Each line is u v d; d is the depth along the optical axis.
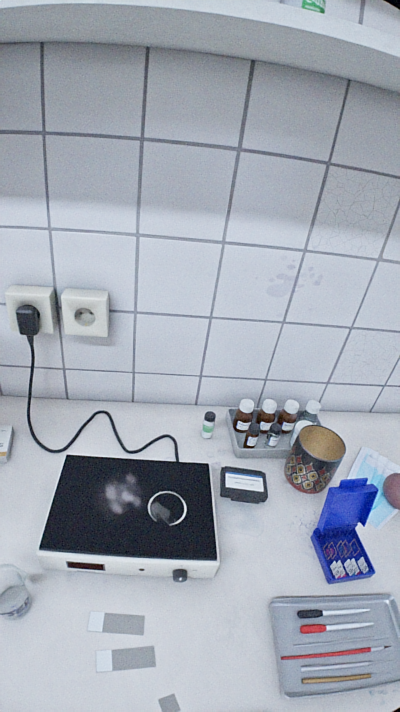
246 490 0.631
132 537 0.495
